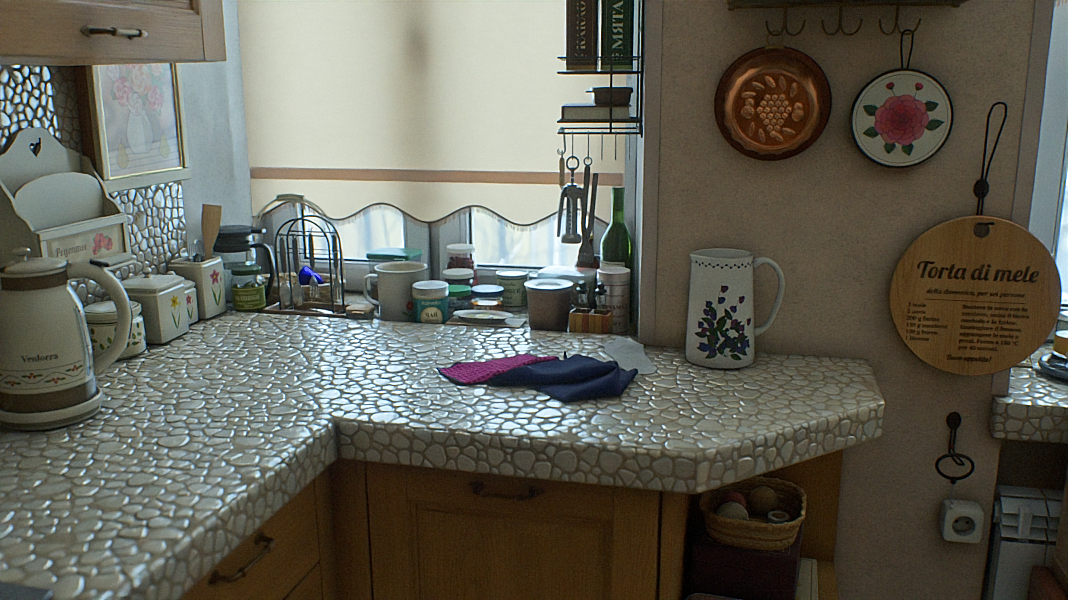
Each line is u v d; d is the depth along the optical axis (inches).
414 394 58.40
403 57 81.03
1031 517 63.96
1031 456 69.38
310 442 51.16
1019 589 65.09
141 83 69.98
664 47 63.72
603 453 50.29
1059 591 59.80
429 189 83.33
